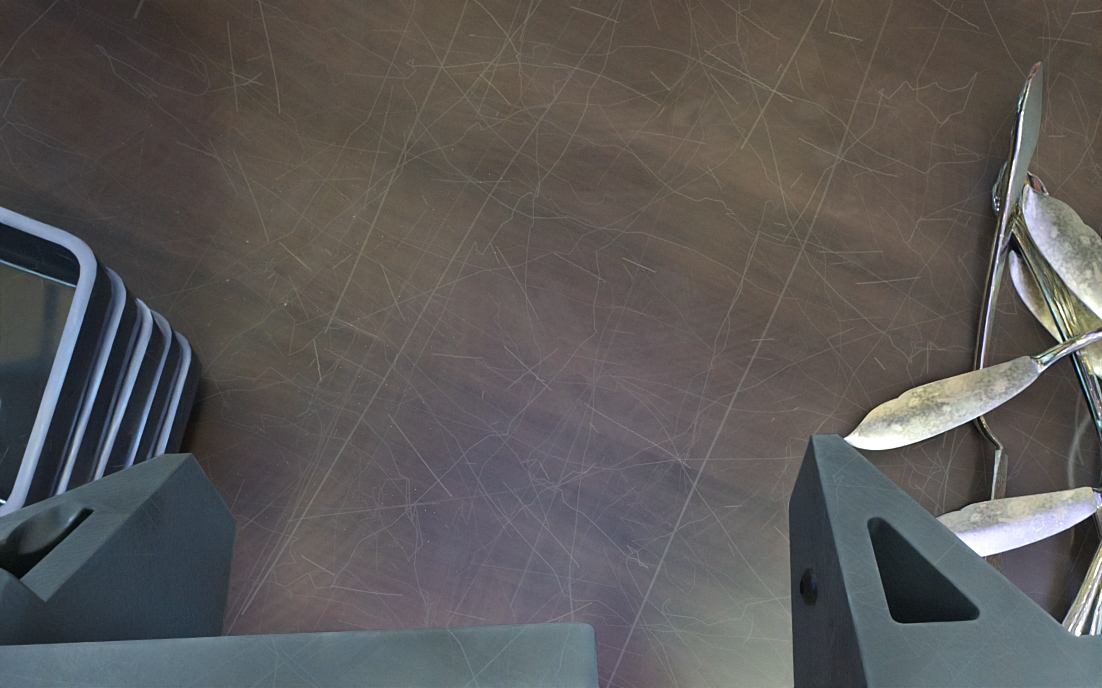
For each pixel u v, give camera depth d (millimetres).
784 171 252
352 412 239
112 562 97
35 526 101
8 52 237
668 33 251
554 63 248
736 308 249
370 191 242
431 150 244
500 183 246
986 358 251
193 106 240
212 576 123
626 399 246
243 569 235
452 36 246
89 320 176
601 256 247
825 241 253
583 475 244
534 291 245
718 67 252
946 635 107
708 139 251
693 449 247
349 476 238
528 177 246
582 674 75
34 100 236
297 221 240
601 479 244
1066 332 245
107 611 95
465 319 243
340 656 75
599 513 244
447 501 240
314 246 240
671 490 246
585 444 244
